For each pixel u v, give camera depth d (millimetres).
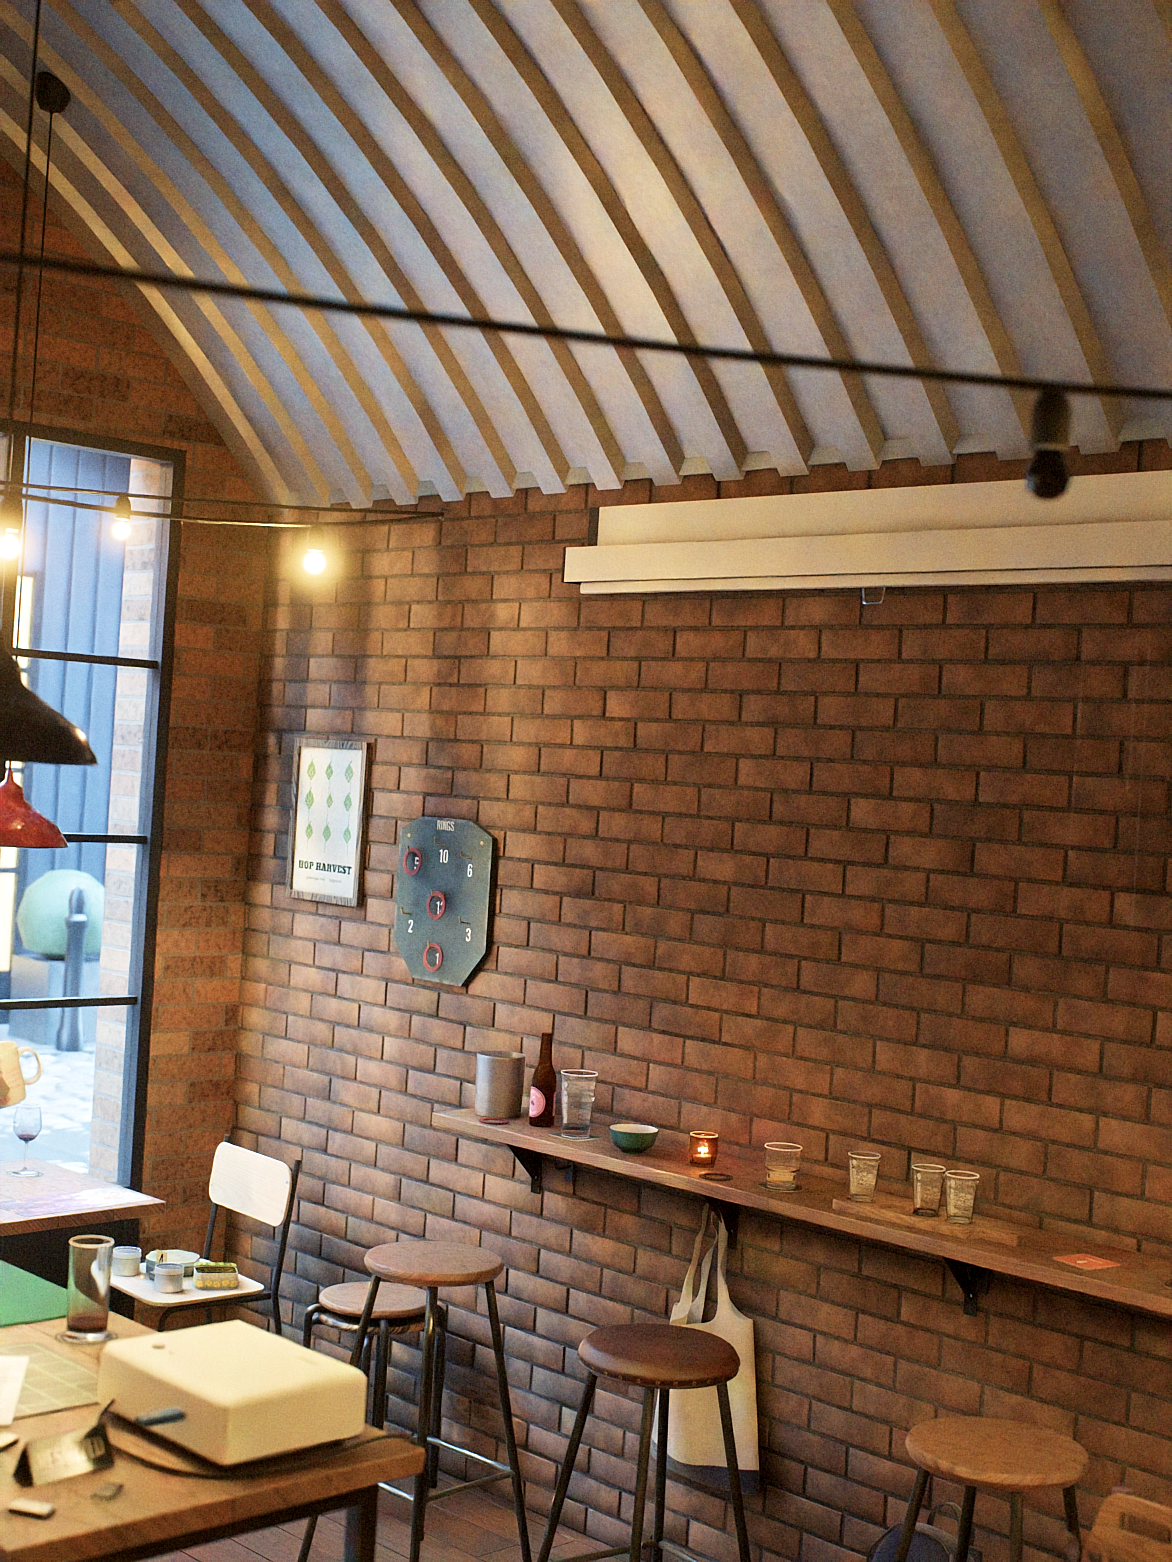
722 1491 4716
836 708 4567
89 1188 5178
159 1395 2588
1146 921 3996
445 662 5529
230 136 4915
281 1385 2563
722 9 3821
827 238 4141
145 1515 2357
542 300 4825
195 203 5268
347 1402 2619
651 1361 3951
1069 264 3887
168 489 5915
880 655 4485
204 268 5427
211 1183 5774
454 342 5125
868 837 4490
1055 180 3767
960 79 3670
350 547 5846
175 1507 2388
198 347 5798
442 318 1728
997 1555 4180
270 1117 6015
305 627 5984
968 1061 4280
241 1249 6095
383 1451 2630
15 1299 3212
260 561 6129
